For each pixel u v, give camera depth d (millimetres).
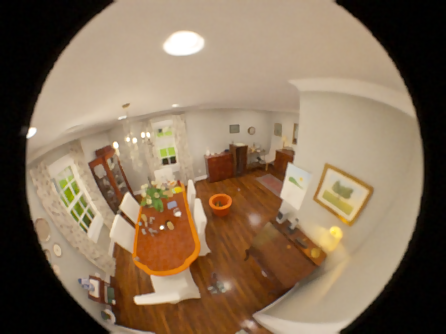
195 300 858
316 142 703
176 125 2881
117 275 795
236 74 689
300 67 396
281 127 3963
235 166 3839
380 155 218
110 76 250
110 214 1598
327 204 658
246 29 186
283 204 1188
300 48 222
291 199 1055
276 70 531
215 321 540
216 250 1739
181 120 2942
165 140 3105
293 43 206
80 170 902
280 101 1865
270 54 346
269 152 4702
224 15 119
